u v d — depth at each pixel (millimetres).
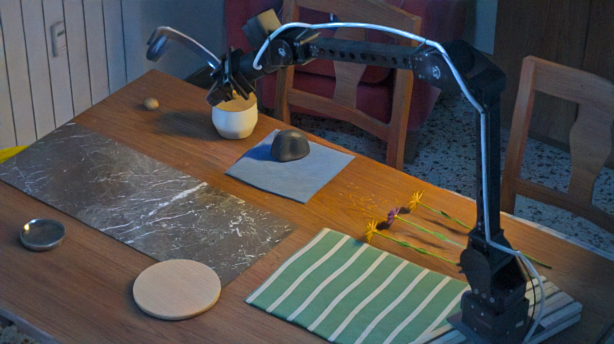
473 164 4612
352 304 2869
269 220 3097
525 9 4434
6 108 4046
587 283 2927
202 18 4843
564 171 4582
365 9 3636
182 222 3090
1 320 2884
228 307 2863
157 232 3060
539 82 3390
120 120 3428
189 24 4794
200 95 3522
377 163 3283
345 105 3794
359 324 2819
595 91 3313
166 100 3503
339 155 3303
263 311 2853
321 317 2834
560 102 4523
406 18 3542
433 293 2897
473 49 2529
